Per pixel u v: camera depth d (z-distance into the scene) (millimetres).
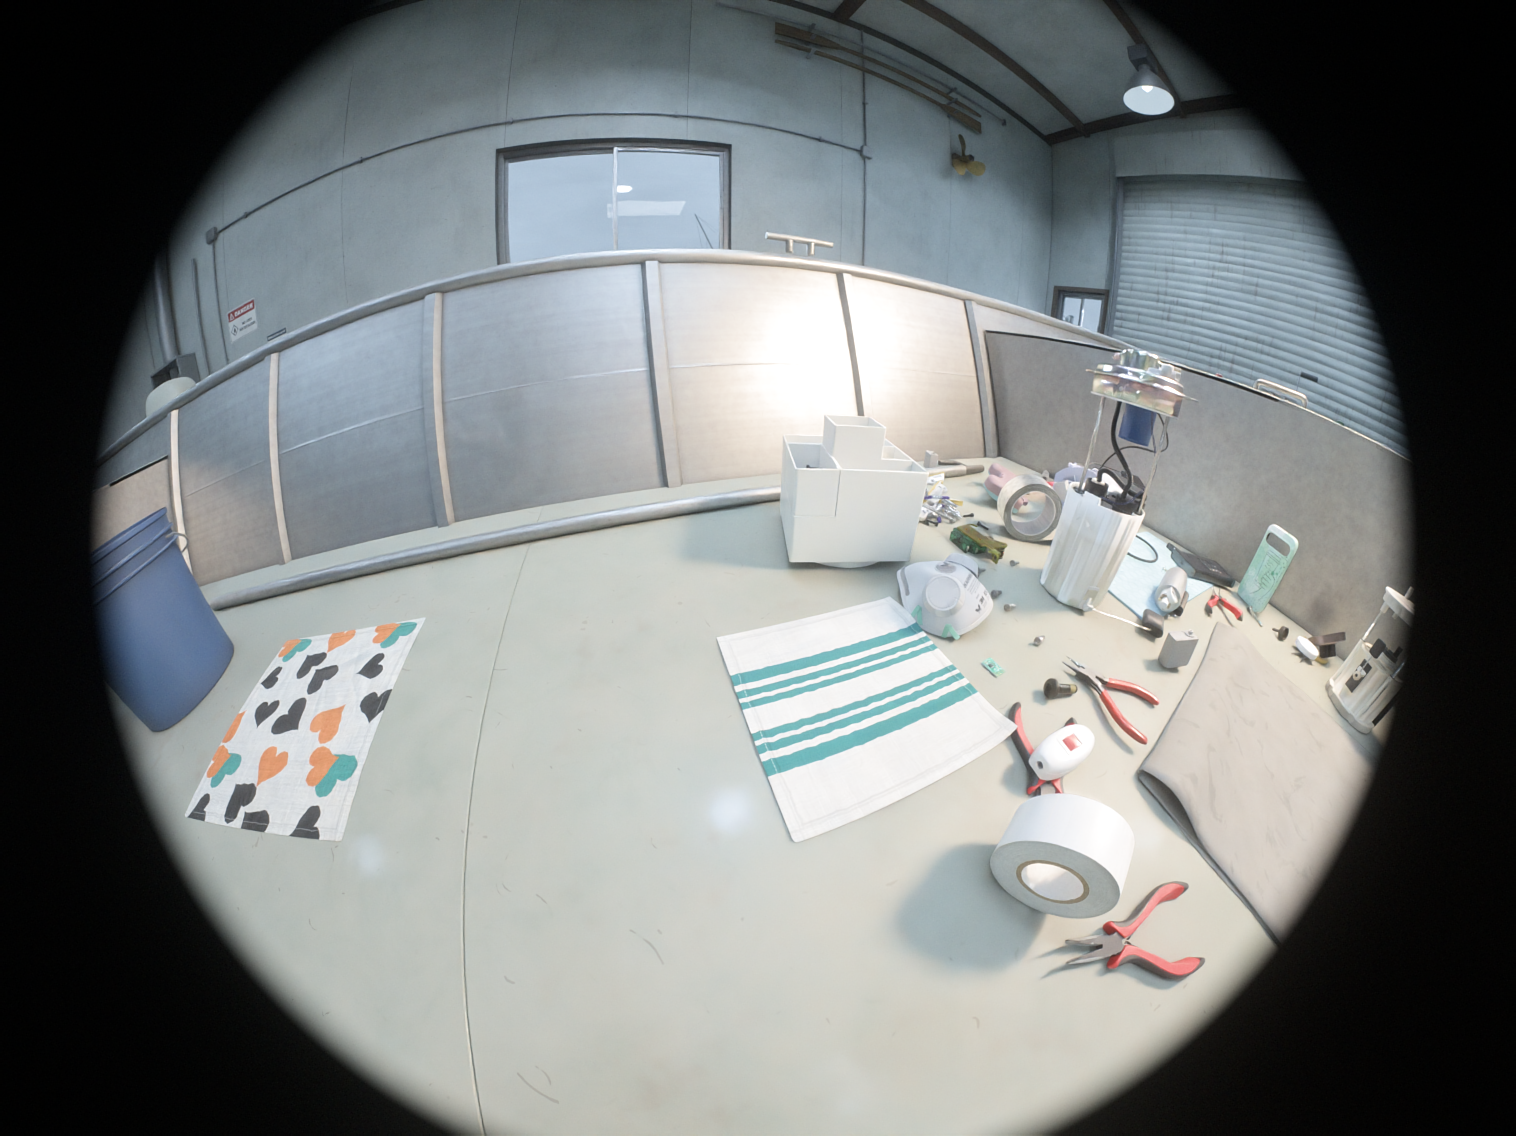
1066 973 87
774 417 776
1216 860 94
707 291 692
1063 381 745
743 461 768
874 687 304
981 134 1995
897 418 879
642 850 187
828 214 2196
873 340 829
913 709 281
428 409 533
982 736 250
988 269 2802
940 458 942
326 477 476
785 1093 63
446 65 734
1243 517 376
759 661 334
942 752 243
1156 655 293
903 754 245
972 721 264
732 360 731
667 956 130
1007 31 897
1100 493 358
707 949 136
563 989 103
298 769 157
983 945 120
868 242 2393
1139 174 1422
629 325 654
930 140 1982
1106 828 110
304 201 785
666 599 415
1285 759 117
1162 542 532
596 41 1013
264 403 370
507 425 607
